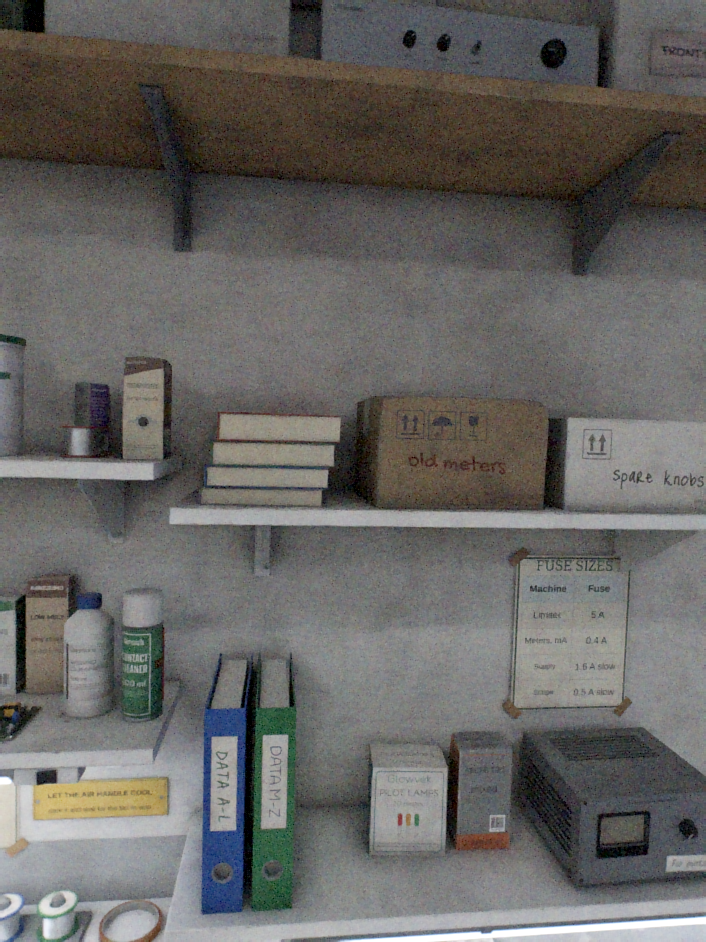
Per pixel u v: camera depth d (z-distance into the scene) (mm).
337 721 1039
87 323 956
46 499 965
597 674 1081
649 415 1069
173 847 1020
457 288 1018
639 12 754
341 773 1045
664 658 1099
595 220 986
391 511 773
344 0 722
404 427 792
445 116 768
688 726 1112
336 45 724
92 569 979
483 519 787
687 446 839
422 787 919
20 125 823
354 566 1026
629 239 1046
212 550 998
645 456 835
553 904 836
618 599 1077
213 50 680
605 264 1044
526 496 823
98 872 1008
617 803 862
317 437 789
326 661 1030
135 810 1006
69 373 958
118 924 963
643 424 832
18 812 986
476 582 1052
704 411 1080
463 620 1053
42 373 953
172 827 1018
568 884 874
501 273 1025
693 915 862
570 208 1032
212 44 704
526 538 1057
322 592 1023
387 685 1045
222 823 797
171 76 698
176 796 1015
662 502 841
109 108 772
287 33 713
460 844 938
